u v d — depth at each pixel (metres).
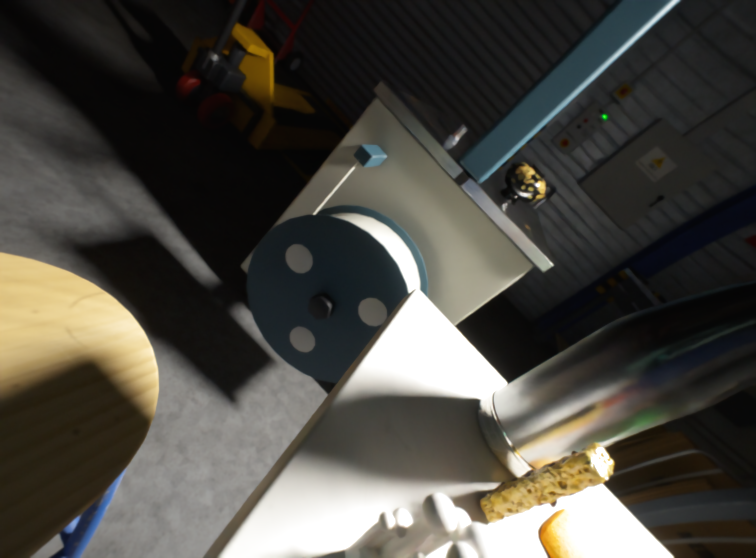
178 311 1.100
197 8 2.825
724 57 2.724
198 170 1.592
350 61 3.363
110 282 1.019
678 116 2.834
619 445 1.893
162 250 1.201
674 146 2.763
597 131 2.992
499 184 1.308
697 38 2.731
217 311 1.193
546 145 3.130
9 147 1.107
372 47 3.276
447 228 0.980
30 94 1.278
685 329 0.265
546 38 2.882
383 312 0.847
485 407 0.347
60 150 1.196
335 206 0.989
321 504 0.194
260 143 1.928
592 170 3.060
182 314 1.103
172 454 0.860
